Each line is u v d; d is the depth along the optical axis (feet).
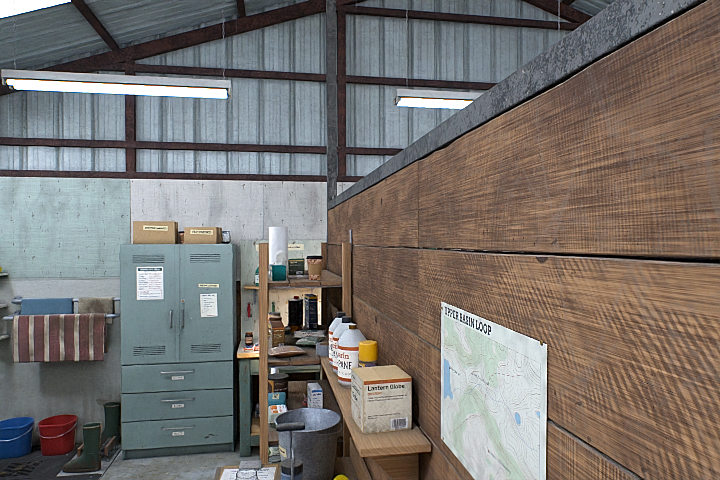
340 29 16.279
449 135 3.347
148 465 13.477
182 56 15.624
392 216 4.962
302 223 16.111
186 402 14.013
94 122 15.290
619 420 1.736
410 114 17.012
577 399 1.975
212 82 9.736
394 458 4.035
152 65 15.293
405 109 16.874
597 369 1.853
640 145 1.627
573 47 1.972
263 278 7.232
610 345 1.780
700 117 1.399
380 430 3.967
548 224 2.171
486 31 17.355
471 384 3.007
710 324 1.373
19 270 14.692
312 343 8.336
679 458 1.480
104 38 14.217
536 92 2.261
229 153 15.993
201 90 9.707
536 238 2.270
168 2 13.927
